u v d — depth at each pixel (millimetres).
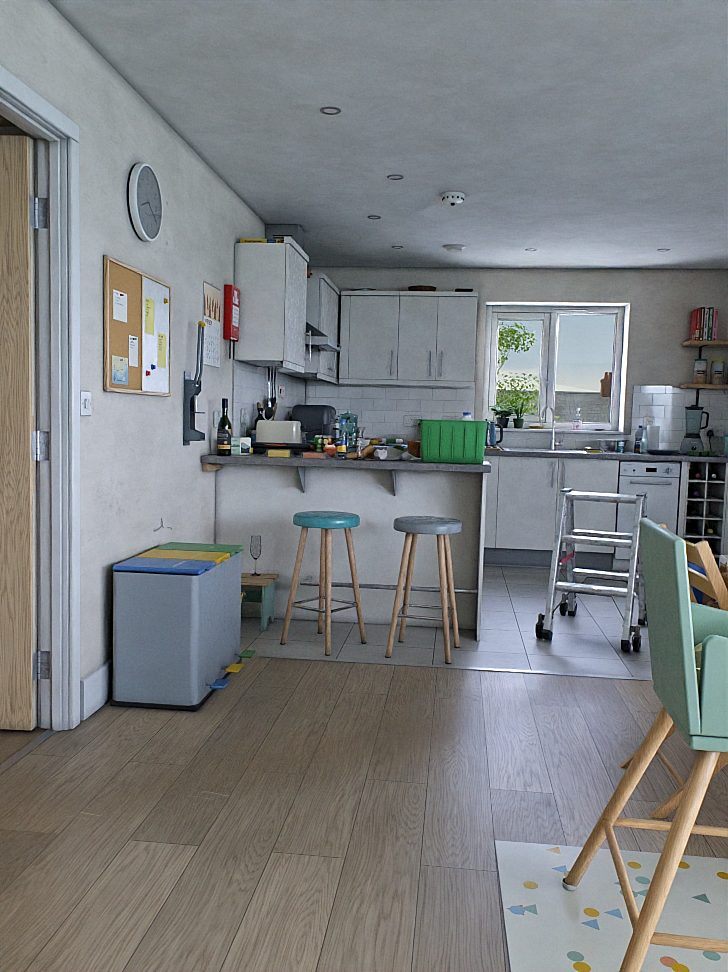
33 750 2759
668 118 3472
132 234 3348
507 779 2632
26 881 1995
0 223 2765
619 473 6340
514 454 6390
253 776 2602
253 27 2761
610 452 6598
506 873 2079
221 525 4635
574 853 2186
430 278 6967
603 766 2755
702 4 2540
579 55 2904
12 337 2794
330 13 2651
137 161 3374
